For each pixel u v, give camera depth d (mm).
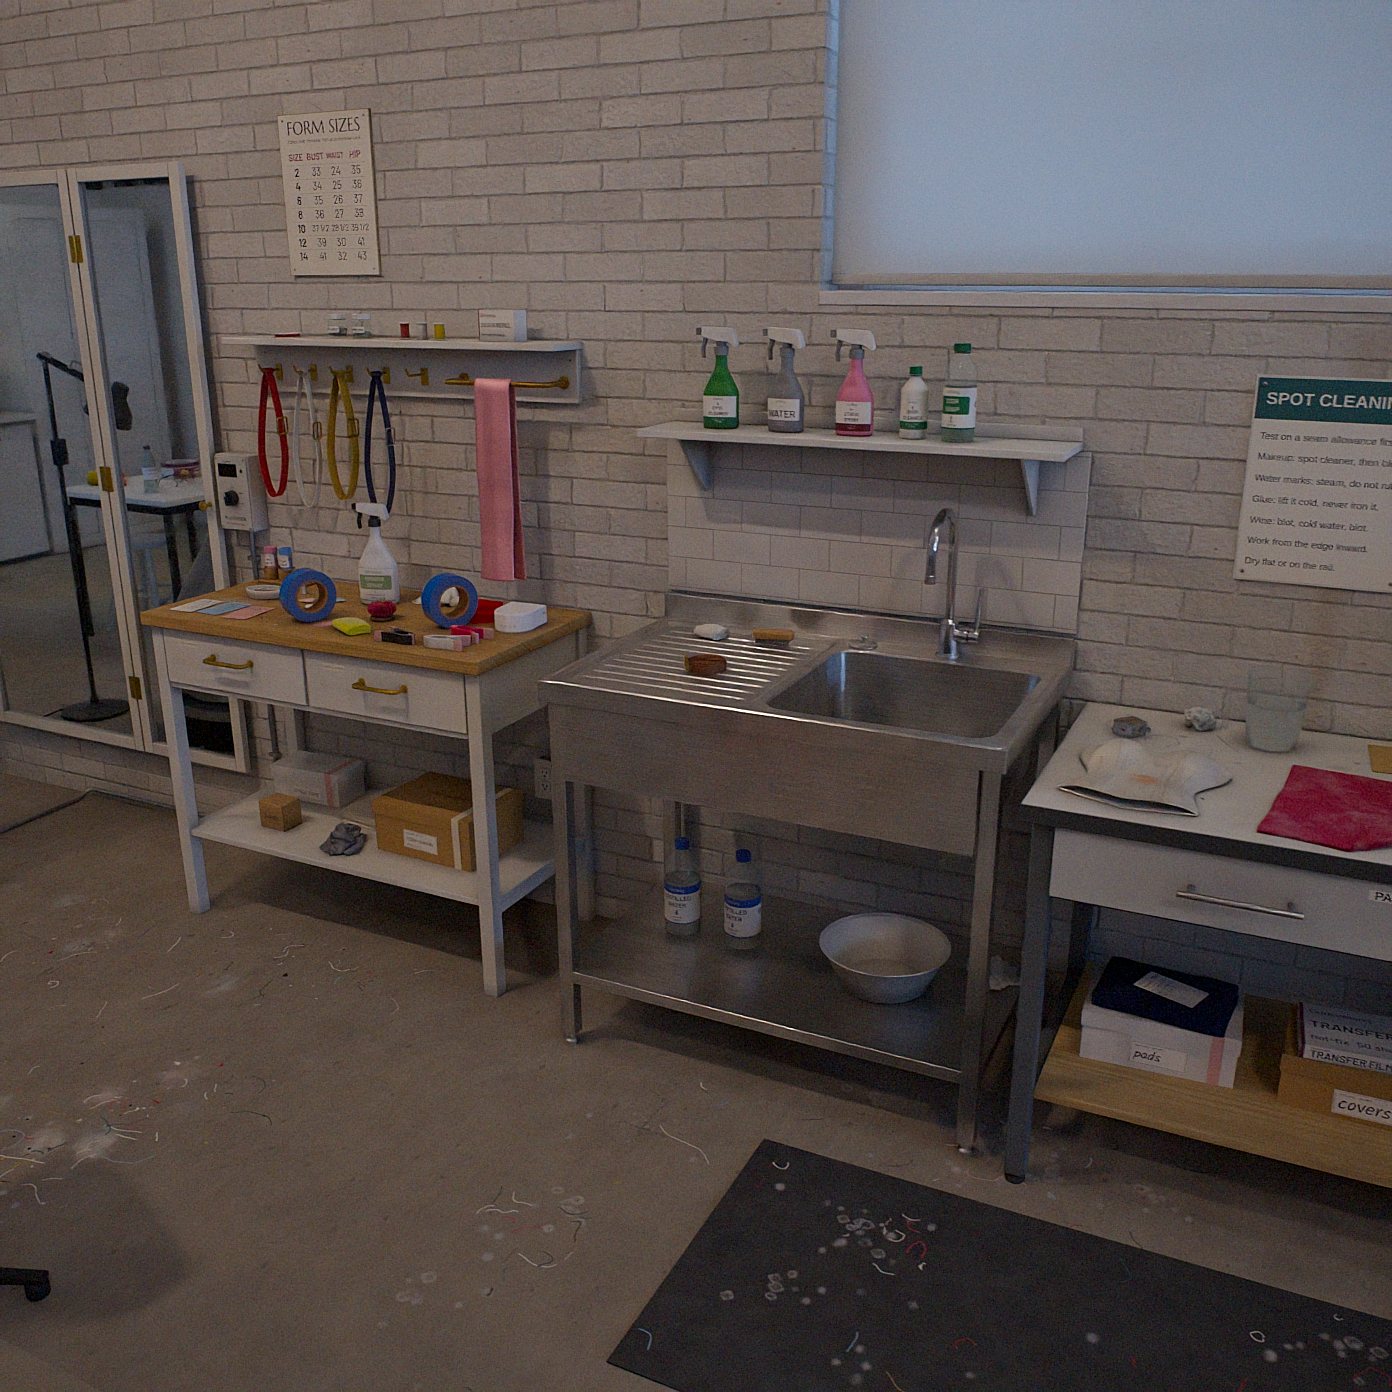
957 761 2403
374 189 3331
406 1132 2749
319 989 3301
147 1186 2581
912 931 3016
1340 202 2456
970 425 2713
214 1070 2962
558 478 3338
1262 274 2549
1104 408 2706
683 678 2799
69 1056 3013
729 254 2971
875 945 3038
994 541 2875
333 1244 2428
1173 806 2300
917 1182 2592
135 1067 2972
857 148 2825
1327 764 2501
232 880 3895
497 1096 2870
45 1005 3224
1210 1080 2541
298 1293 2309
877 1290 2308
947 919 3200
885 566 3003
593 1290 2318
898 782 2475
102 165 3721
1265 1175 2601
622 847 3577
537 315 3233
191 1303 2284
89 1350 2180
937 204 2784
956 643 2908
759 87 2834
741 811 2648
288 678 3269
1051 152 2656
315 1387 2110
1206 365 2597
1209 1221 2476
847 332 2781
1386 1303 2268
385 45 3209
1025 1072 2504
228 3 3378
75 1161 2653
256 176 3492
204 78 3478
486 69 3108
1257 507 2622
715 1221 2481
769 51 2802
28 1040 3075
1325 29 2388
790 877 3366
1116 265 2662
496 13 3056
